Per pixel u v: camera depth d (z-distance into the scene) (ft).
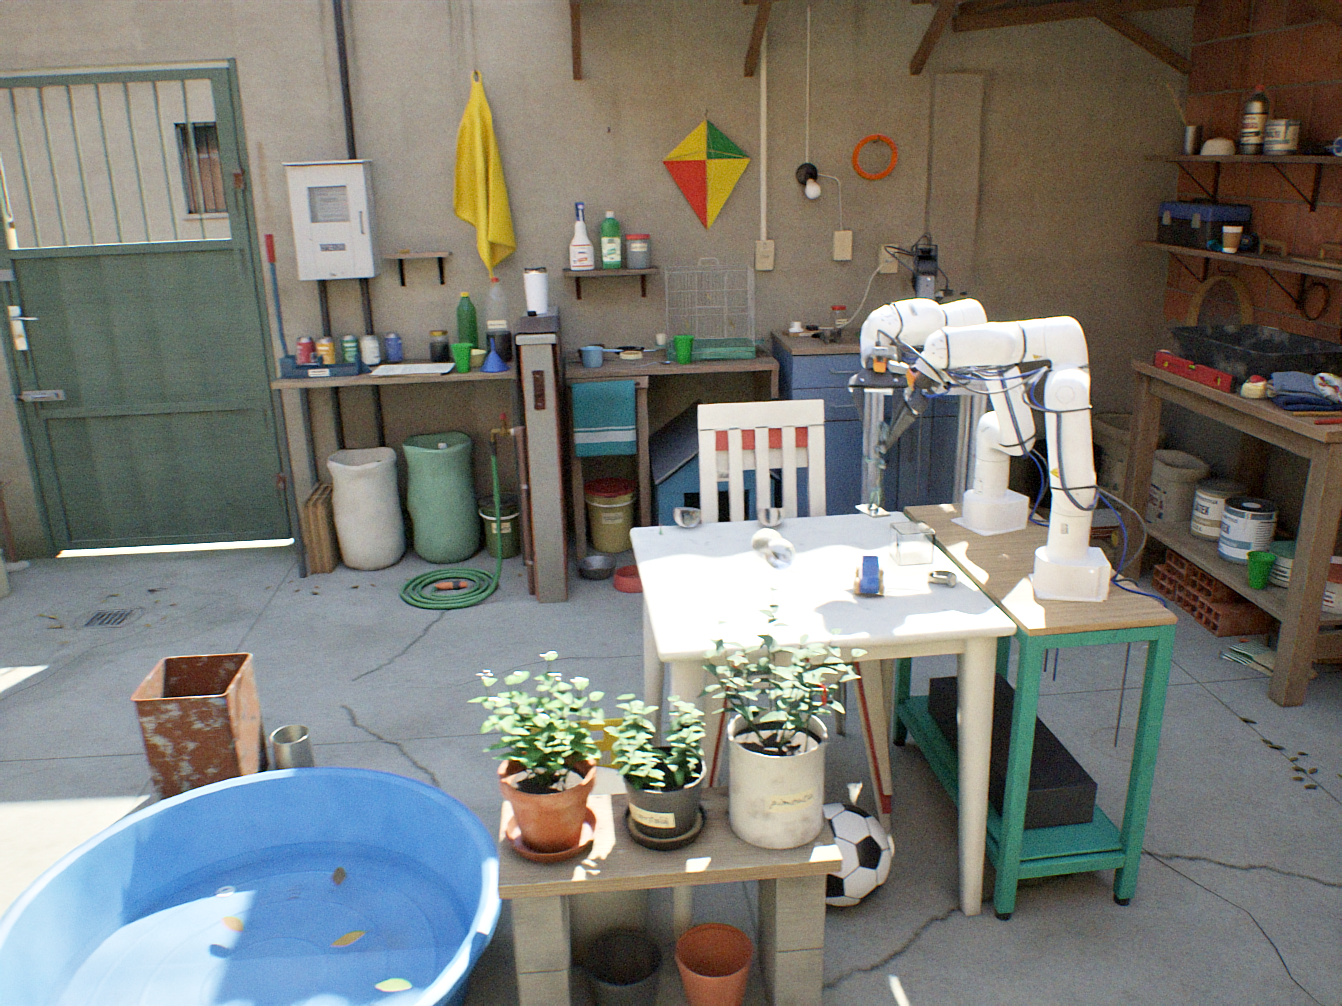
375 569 13.852
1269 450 12.547
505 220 13.460
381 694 10.608
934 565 7.526
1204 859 7.783
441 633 11.960
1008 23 13.261
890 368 6.931
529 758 5.716
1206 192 13.316
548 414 11.993
